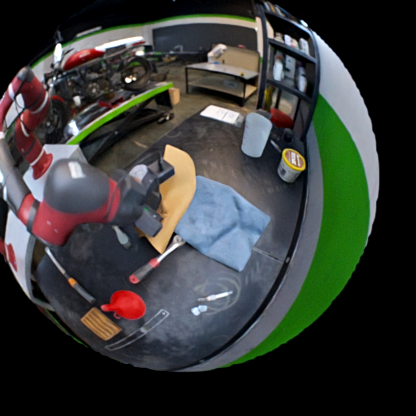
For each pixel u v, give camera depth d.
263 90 0.723
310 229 0.301
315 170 0.436
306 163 0.553
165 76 3.217
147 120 2.316
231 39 4.859
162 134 2.248
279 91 1.686
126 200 0.260
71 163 0.179
